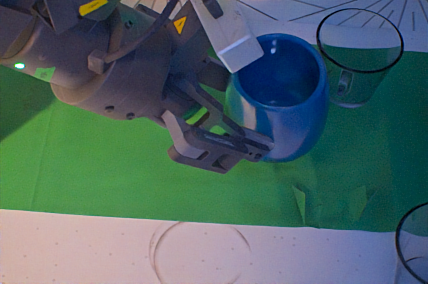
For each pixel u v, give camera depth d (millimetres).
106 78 513
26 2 464
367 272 686
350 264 689
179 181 730
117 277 672
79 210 707
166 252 688
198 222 706
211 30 528
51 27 475
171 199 718
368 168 748
